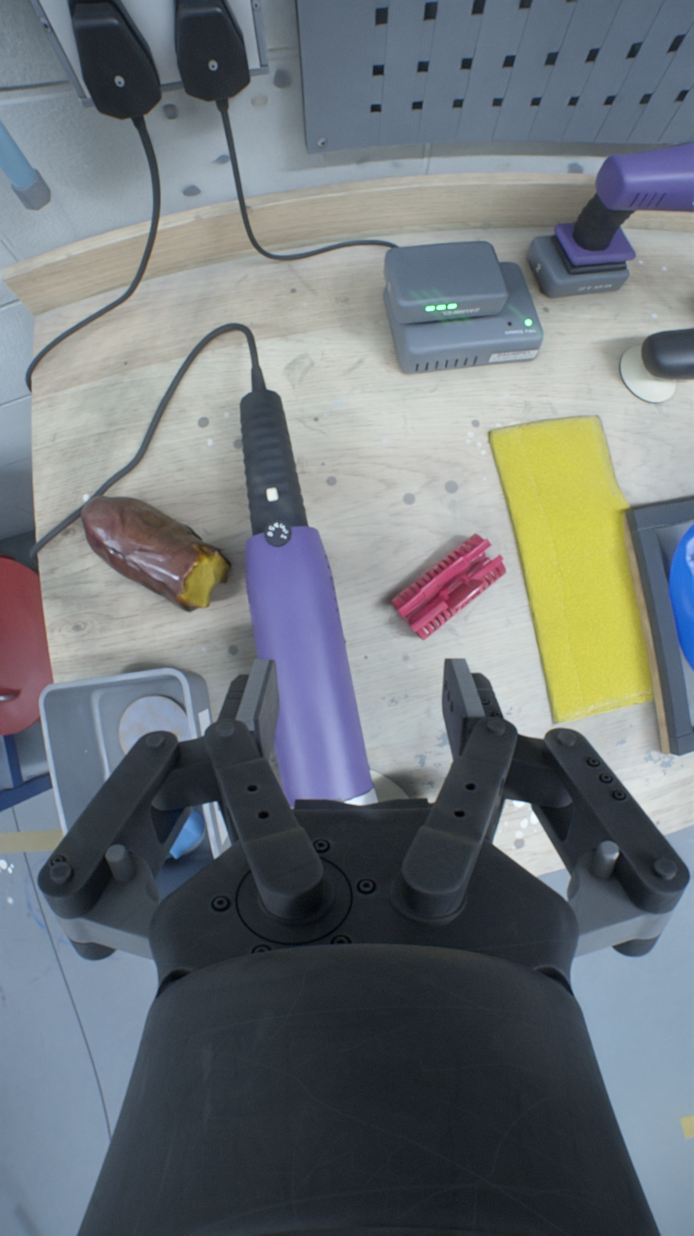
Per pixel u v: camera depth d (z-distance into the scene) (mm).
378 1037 52
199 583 481
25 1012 1289
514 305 510
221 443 534
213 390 539
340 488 534
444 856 99
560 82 374
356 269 556
